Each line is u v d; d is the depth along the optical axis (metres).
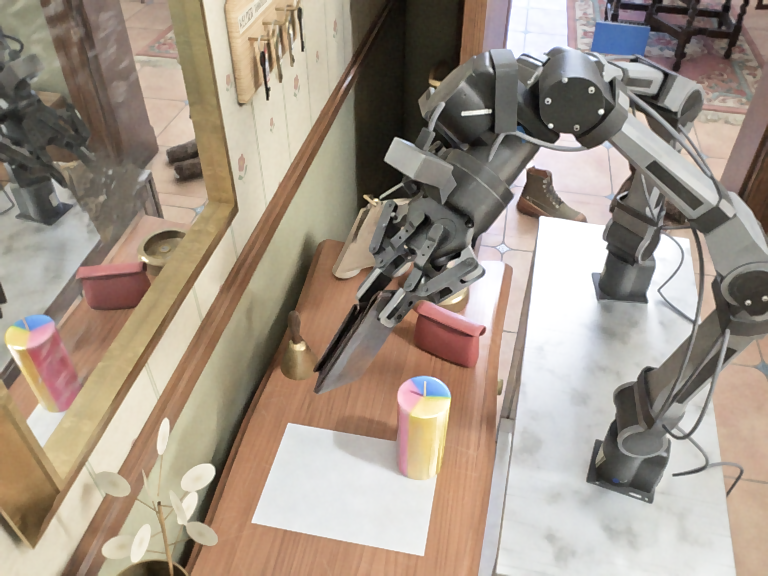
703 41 4.137
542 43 4.101
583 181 2.958
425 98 0.756
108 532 0.683
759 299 0.663
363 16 1.564
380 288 0.657
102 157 0.580
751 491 1.819
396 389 1.069
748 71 3.813
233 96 0.885
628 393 0.882
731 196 0.653
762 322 0.686
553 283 1.260
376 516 0.905
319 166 1.365
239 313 1.022
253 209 1.020
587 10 4.494
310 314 1.193
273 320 1.199
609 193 2.890
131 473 0.728
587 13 4.456
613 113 0.572
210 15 0.783
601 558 0.862
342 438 0.998
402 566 0.853
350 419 1.025
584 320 1.187
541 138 0.607
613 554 0.866
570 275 1.277
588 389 1.071
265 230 1.055
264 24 0.909
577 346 1.141
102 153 0.579
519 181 2.952
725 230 0.635
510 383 1.734
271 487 0.936
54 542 0.612
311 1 1.157
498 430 1.878
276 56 0.931
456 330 1.062
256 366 1.139
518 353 1.653
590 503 0.921
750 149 2.349
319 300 1.220
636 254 1.136
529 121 0.598
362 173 1.812
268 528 0.890
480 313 1.199
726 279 0.655
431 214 0.639
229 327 0.988
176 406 0.809
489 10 1.216
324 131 1.311
